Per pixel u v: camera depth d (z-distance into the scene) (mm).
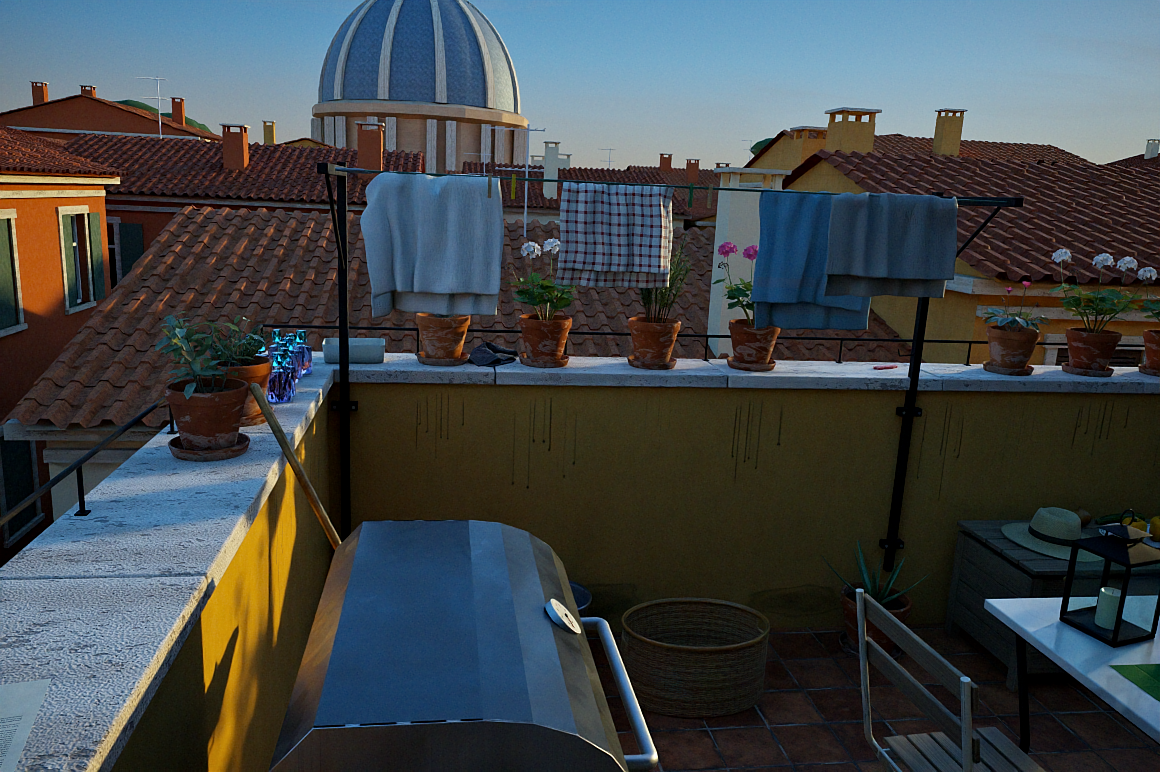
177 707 1372
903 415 3425
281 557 2253
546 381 3200
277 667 2219
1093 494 3670
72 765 964
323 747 998
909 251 2814
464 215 2743
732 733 2868
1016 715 3054
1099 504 3685
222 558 1538
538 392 3231
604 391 3266
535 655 1194
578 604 3304
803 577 3562
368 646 1172
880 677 3254
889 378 3395
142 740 1211
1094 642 2017
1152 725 1699
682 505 3414
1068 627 2084
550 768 1047
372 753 1009
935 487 3557
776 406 3379
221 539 1582
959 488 3573
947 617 3607
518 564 1484
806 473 3460
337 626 1222
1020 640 2172
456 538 1547
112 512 1684
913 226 2799
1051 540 3266
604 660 3280
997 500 3611
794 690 3141
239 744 1805
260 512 1982
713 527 3454
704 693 2924
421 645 1181
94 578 1410
